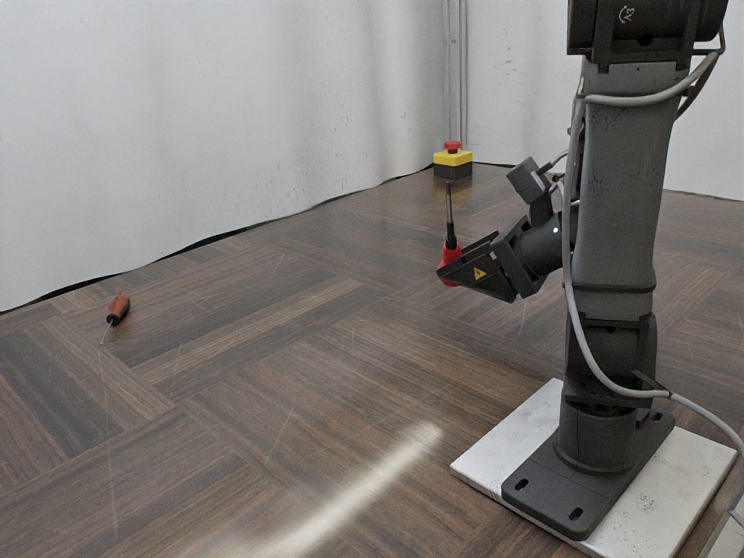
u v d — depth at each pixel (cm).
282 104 119.1
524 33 137.4
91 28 91.3
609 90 38.5
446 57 146.8
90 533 50.9
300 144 124.8
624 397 48.8
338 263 101.0
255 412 64.8
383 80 138.6
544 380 66.5
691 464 51.9
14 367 77.0
